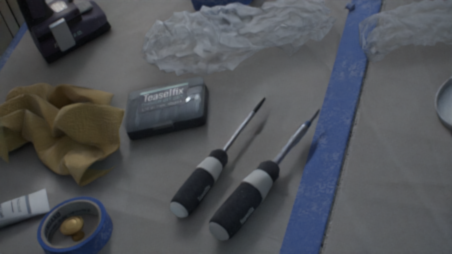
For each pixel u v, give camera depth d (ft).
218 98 4.330
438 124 3.773
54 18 4.900
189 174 4.000
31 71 4.993
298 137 3.871
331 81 4.181
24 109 4.488
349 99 4.050
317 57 4.340
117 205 3.988
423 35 4.231
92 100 4.384
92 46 4.992
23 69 5.037
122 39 4.953
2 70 5.093
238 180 3.883
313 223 3.578
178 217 3.824
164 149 4.173
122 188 4.061
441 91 3.884
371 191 3.611
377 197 3.577
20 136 4.474
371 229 3.468
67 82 4.808
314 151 3.876
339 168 3.757
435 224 3.389
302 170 3.814
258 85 4.314
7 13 10.451
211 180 3.853
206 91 4.336
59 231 3.973
